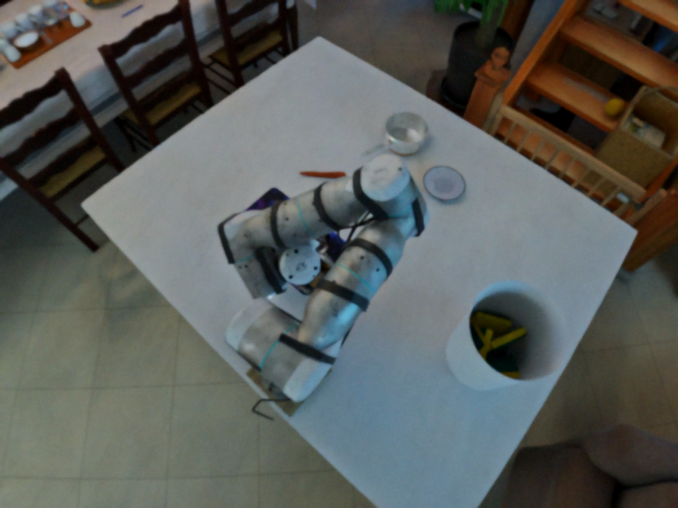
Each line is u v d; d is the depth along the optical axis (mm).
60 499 1552
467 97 2266
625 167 1733
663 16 1761
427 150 1537
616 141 1681
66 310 1950
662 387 1811
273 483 1621
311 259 950
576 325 1219
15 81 1659
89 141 1743
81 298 1982
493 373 900
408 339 1195
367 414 1094
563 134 2080
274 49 2295
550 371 874
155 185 1441
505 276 1295
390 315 1229
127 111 1971
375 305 1243
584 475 1090
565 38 1956
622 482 1089
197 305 1232
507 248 1344
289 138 1553
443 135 1575
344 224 858
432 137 1569
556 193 1456
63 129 1589
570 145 1518
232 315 1220
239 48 2086
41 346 1860
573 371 1852
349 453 1046
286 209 868
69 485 1581
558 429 1729
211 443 1688
